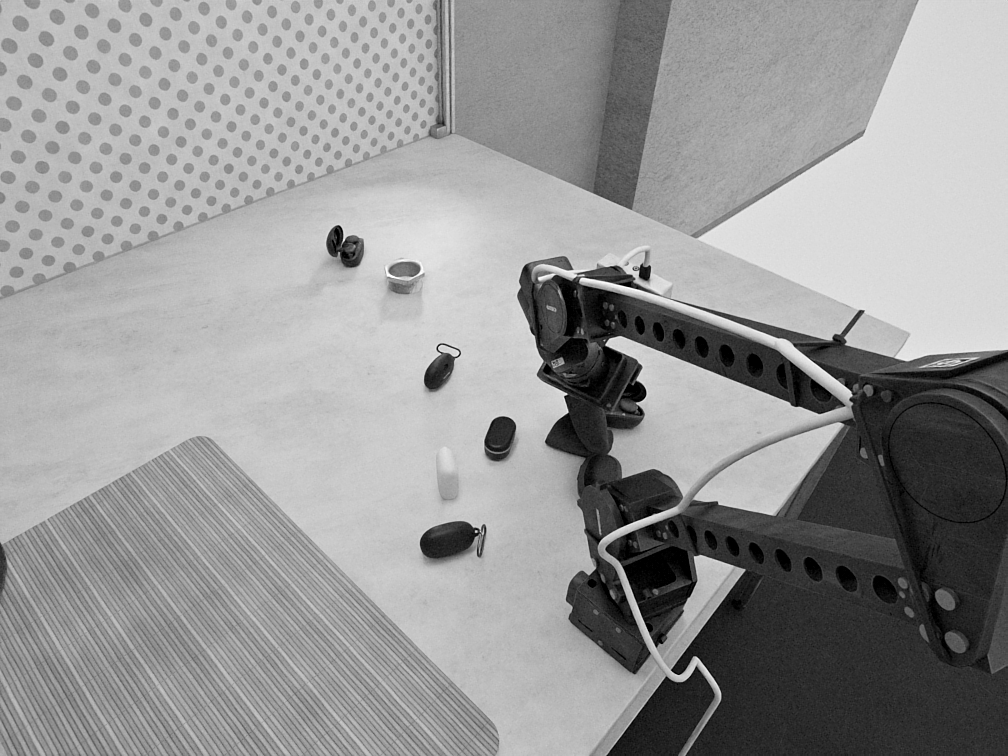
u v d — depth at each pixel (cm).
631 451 92.5
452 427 94.6
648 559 71.4
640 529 60.8
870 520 199.3
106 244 121.3
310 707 65.7
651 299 48.1
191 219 131.1
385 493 85.7
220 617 72.2
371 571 77.4
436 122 166.7
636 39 229.2
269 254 125.4
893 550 37.9
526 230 135.2
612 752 149.7
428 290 118.7
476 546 80.4
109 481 85.5
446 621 73.3
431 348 107.1
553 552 80.2
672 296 120.1
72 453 88.6
